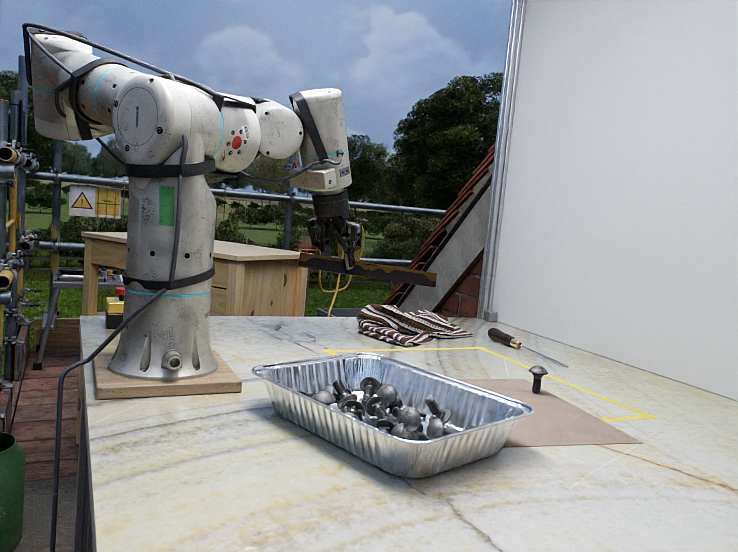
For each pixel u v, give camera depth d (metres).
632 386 1.187
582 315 1.497
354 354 1.004
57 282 3.600
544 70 1.649
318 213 1.313
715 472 0.793
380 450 0.692
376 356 1.008
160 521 0.557
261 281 2.179
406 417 0.810
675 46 1.296
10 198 3.254
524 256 1.693
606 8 1.466
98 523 0.546
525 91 1.714
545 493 0.683
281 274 2.266
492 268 1.799
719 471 0.798
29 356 3.852
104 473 0.639
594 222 1.473
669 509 0.674
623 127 1.407
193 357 0.941
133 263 0.910
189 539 0.532
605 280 1.437
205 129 0.907
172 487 0.621
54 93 1.149
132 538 0.527
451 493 0.662
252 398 0.914
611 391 1.136
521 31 1.729
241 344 1.240
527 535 0.589
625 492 0.706
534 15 1.693
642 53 1.369
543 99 1.648
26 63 1.158
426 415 0.885
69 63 1.077
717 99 1.208
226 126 0.944
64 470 2.385
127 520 0.554
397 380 0.955
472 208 2.099
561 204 1.573
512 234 1.742
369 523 0.584
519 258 1.711
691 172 1.251
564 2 1.592
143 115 0.869
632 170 1.380
